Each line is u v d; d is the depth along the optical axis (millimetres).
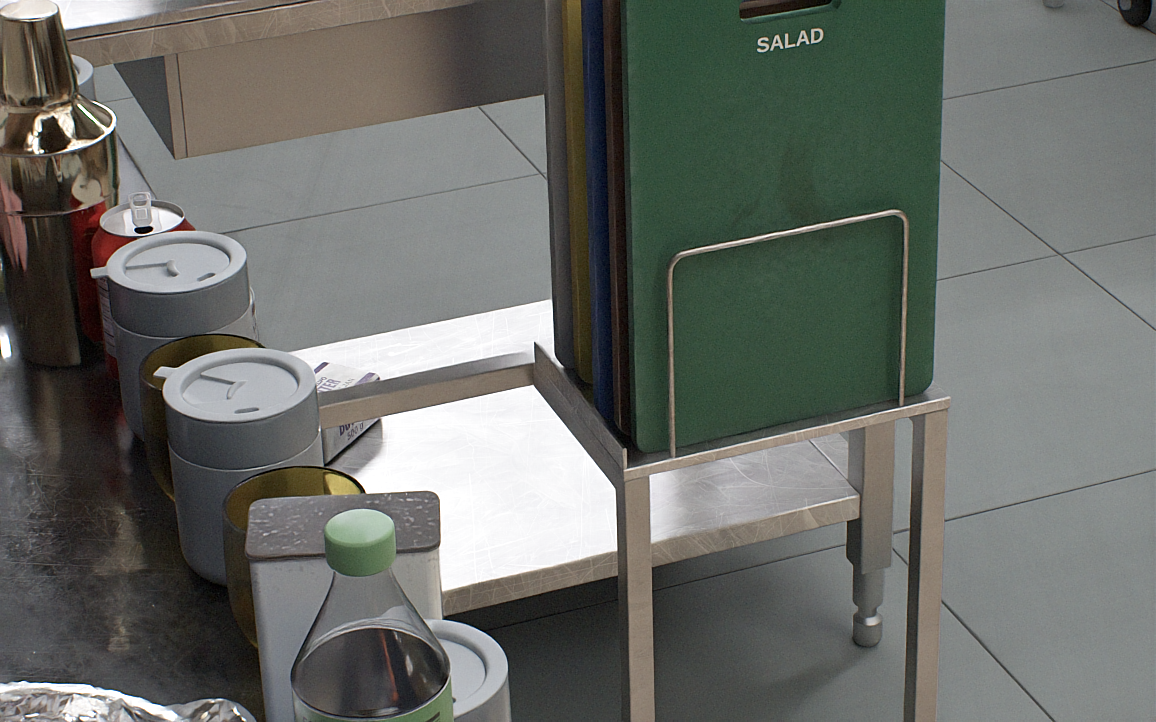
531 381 2683
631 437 2486
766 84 2362
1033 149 4164
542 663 2992
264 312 3759
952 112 4299
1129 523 3211
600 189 2431
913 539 2643
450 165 4173
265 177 4154
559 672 2976
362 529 1114
